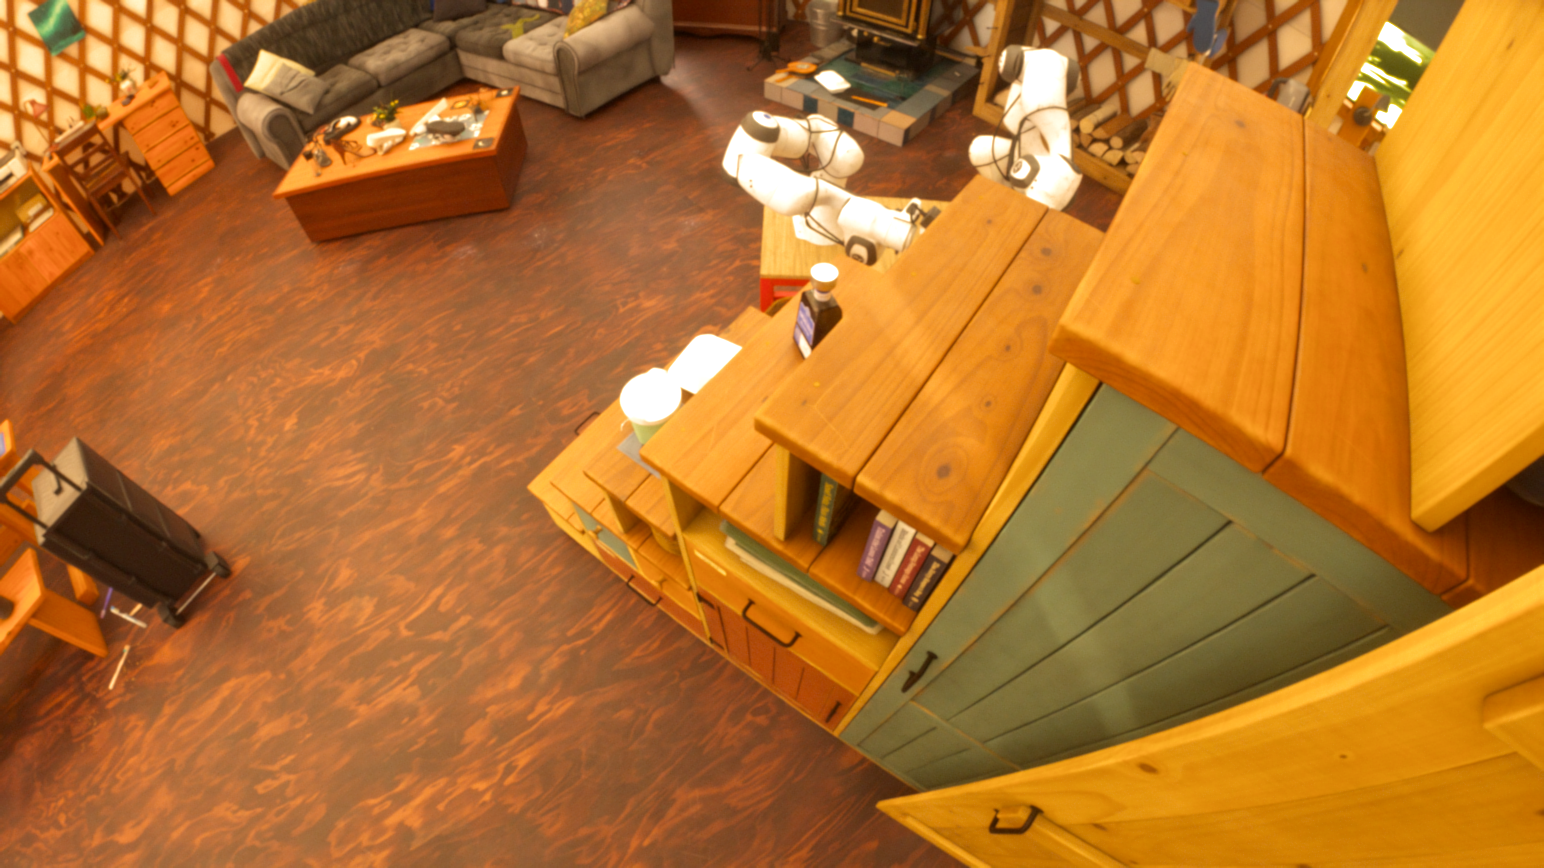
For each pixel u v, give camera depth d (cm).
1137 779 47.9
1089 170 334.8
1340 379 32.0
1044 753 85.9
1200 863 52.9
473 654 185.7
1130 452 38.3
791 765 169.9
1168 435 35.3
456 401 241.4
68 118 289.8
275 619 187.5
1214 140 48.0
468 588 198.1
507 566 203.0
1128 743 47.7
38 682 160.7
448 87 401.8
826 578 84.6
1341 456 28.8
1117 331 33.5
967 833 113.4
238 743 161.8
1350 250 40.1
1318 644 37.3
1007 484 48.8
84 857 129.0
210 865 137.9
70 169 271.1
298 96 306.8
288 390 245.3
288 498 214.9
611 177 326.1
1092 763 52.3
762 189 147.9
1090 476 42.2
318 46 336.6
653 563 145.6
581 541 199.6
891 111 345.9
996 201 86.3
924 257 78.6
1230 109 52.6
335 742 166.2
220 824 146.0
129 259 312.5
